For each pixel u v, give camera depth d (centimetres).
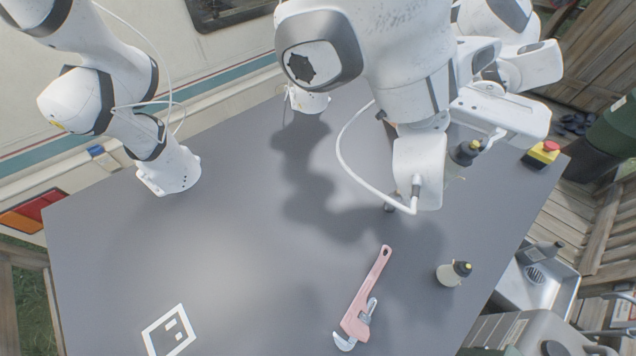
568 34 203.6
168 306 53.6
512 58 35.5
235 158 81.5
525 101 35.7
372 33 18.7
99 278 57.4
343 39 19.6
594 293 114.4
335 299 54.3
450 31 19.7
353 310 51.2
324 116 95.4
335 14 18.8
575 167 172.6
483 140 34.5
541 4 206.1
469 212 68.1
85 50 39.7
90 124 43.9
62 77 42.3
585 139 166.8
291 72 24.9
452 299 54.2
